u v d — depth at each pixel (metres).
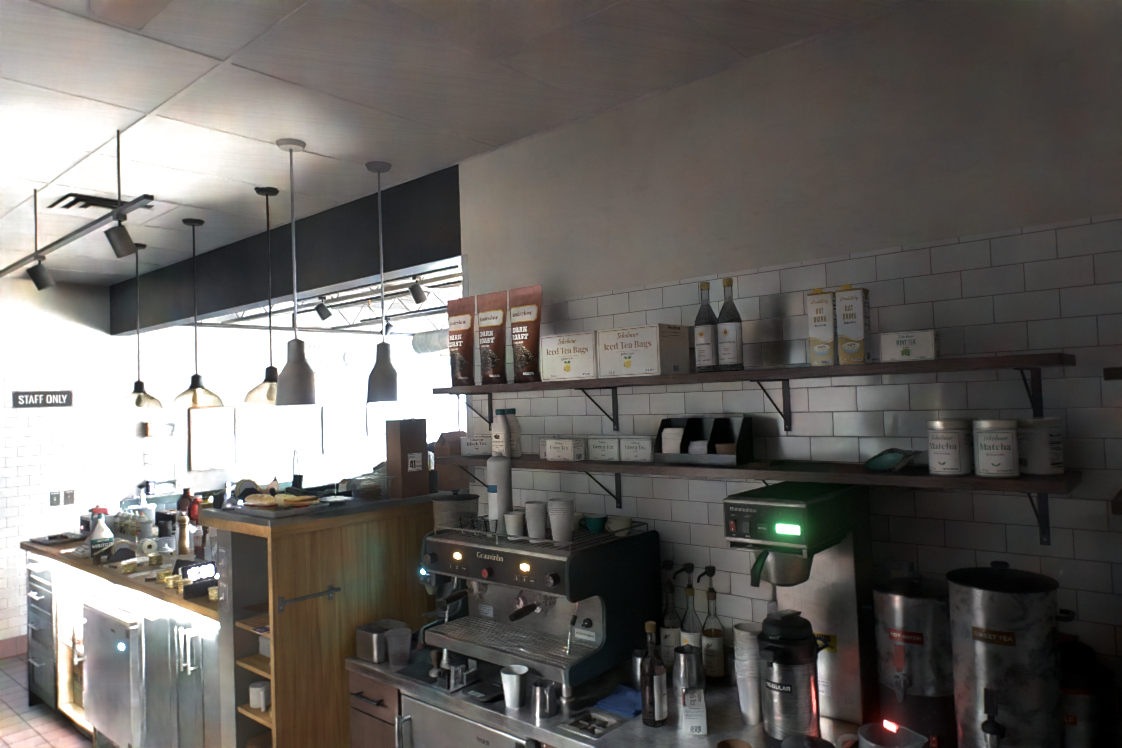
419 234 3.708
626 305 2.879
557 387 2.762
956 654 1.721
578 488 3.037
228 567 2.948
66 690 4.546
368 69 2.502
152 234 4.709
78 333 6.324
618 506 2.897
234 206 4.130
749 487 2.542
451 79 2.604
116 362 6.532
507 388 2.933
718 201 2.619
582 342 2.726
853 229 2.312
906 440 2.211
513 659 2.498
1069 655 1.794
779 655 1.932
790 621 1.996
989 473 1.866
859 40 2.300
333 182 3.754
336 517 2.944
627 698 2.383
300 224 4.443
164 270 5.744
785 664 1.943
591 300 2.992
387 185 3.840
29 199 3.836
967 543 2.105
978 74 2.086
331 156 3.361
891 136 2.238
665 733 2.154
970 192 2.099
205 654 3.175
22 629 5.931
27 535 5.986
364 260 4.015
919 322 2.187
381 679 2.735
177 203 4.028
